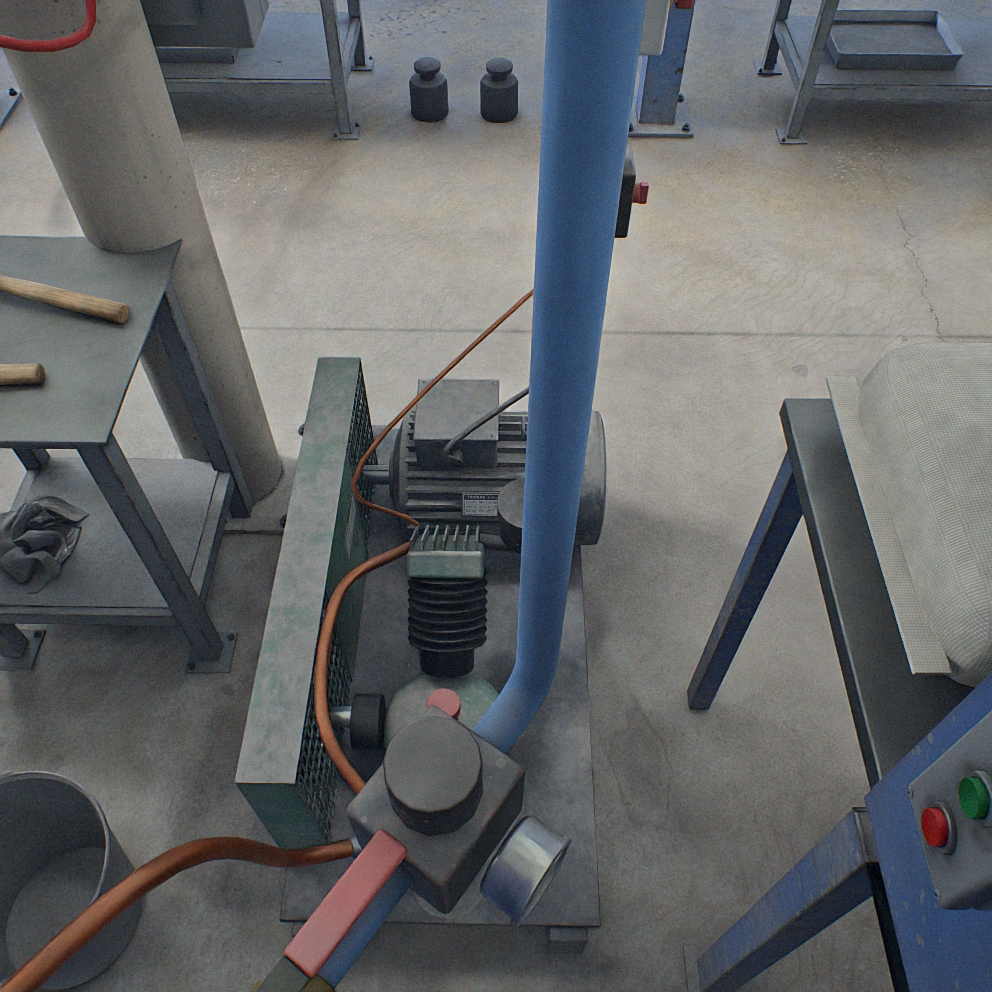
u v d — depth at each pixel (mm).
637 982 1431
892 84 2802
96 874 1526
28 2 1120
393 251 2578
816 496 1006
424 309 2424
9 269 1405
